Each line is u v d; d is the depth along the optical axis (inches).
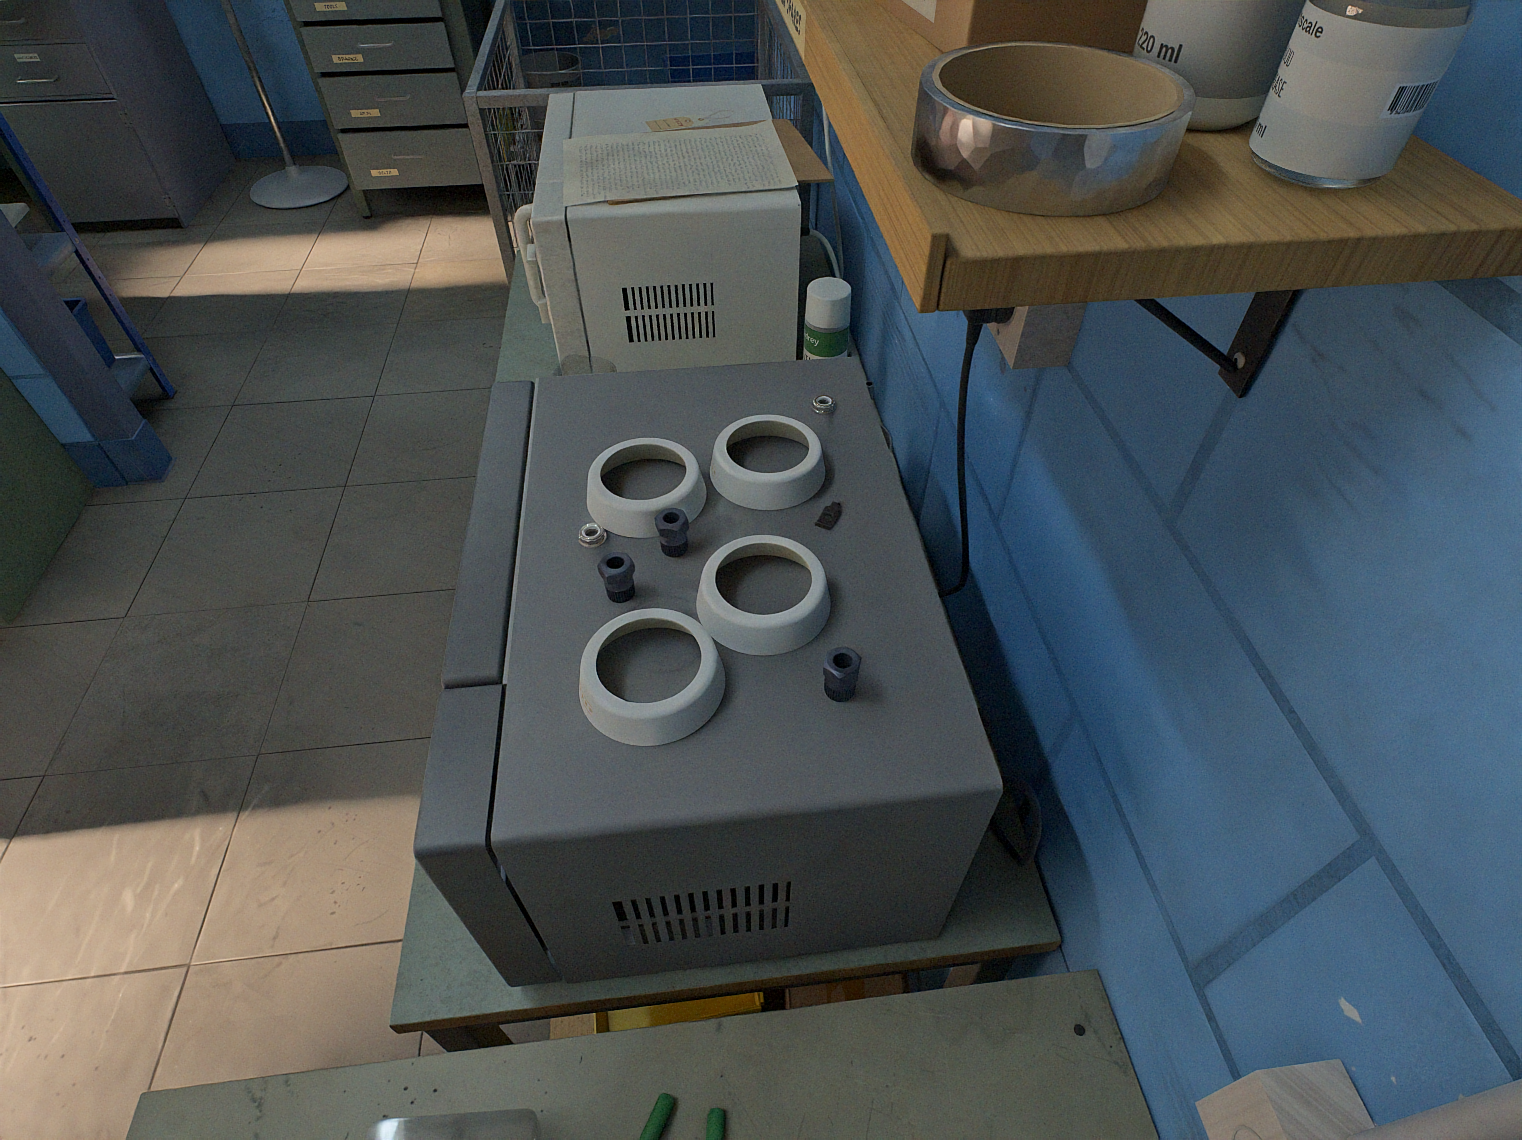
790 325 45.95
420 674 70.87
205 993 54.02
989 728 22.69
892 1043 23.92
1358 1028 14.96
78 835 61.19
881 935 26.12
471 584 23.83
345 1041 52.15
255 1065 51.26
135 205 121.92
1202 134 12.14
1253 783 17.27
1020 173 10.06
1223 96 11.70
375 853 60.30
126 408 82.87
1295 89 10.27
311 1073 23.39
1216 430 17.60
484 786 19.59
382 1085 23.20
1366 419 13.65
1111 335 21.39
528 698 21.15
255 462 89.38
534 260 43.06
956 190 10.66
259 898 58.11
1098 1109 22.85
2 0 103.43
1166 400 19.24
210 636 73.61
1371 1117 14.84
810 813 19.29
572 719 20.73
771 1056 23.70
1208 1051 19.86
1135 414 20.60
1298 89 10.23
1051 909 28.55
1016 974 32.60
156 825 61.72
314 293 112.93
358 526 82.86
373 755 65.68
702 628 21.35
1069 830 26.58
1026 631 28.73
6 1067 51.14
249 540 81.53
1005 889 28.49
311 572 78.69
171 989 54.14
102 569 78.91
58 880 58.94
